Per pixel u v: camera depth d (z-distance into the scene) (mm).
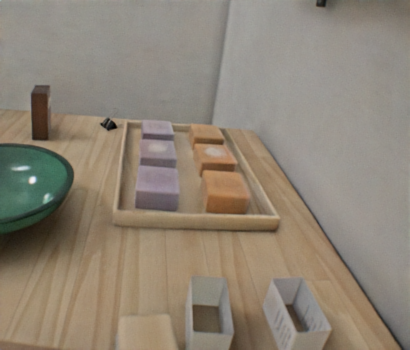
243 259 357
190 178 502
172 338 224
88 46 1175
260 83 763
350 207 384
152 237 377
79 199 430
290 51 604
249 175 512
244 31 929
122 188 456
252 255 364
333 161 433
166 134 582
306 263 357
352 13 408
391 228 310
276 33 681
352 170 388
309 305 271
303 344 238
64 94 1233
